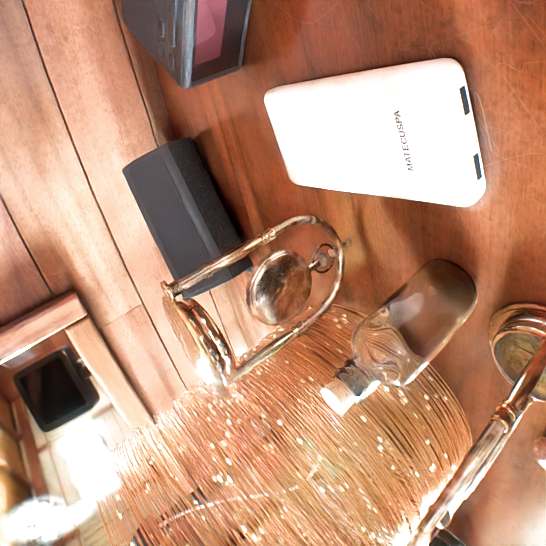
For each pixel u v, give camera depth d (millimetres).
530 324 186
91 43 408
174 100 444
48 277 423
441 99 173
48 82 389
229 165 401
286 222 261
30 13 365
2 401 397
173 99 445
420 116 185
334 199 291
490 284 210
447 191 190
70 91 404
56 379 434
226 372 209
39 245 411
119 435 499
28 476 426
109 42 419
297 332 267
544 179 165
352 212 281
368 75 203
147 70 452
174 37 261
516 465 244
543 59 146
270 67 287
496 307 212
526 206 176
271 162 338
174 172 405
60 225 422
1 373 393
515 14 148
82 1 393
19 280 403
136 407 497
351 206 279
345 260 311
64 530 467
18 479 418
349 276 316
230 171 405
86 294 453
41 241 412
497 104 170
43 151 398
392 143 206
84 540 489
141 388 522
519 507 258
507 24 152
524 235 183
